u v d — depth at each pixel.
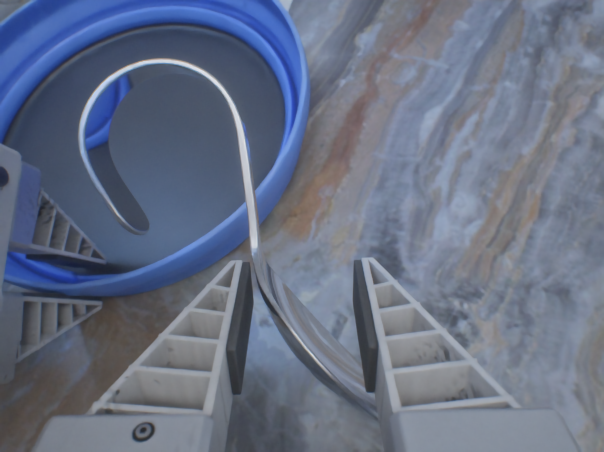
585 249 0.187
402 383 0.089
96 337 0.200
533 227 0.194
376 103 0.230
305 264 0.201
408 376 0.089
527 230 0.194
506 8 0.244
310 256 0.202
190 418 0.077
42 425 0.188
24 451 0.185
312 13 0.261
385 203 0.208
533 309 0.181
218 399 0.088
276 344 0.189
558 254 0.188
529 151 0.208
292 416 0.177
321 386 0.180
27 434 0.187
